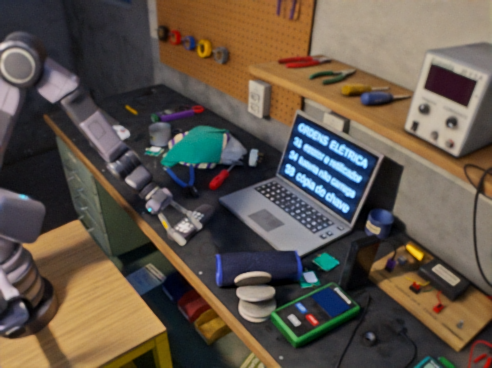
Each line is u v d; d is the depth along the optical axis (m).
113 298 1.122
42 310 1.028
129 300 1.118
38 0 2.481
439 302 0.943
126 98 1.809
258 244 1.108
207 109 1.715
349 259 0.927
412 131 0.736
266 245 1.106
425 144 0.727
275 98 1.336
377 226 1.112
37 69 0.626
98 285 1.153
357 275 0.962
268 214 1.169
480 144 0.706
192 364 1.649
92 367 0.971
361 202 1.085
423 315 0.930
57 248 1.258
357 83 0.941
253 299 0.896
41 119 3.039
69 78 0.670
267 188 1.257
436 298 0.968
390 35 0.911
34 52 0.606
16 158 3.114
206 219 1.153
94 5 2.191
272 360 0.866
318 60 1.018
